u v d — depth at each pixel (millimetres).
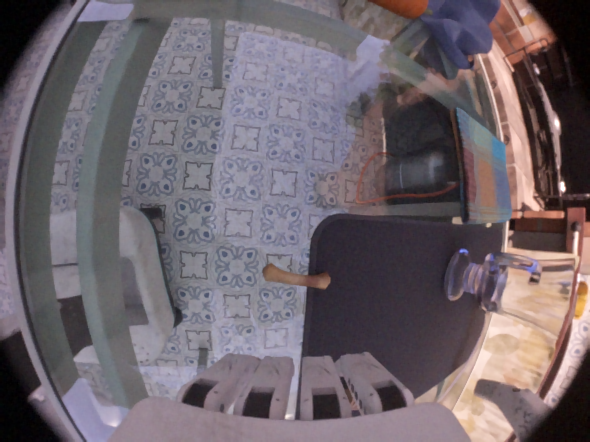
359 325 162
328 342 152
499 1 130
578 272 147
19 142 63
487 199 230
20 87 372
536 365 171
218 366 67
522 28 297
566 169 439
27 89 401
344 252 153
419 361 201
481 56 312
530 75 423
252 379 59
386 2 152
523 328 228
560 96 381
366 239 159
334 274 151
